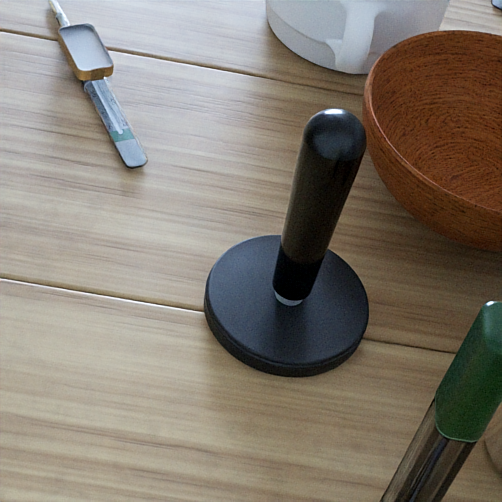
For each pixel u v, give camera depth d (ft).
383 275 1.486
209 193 1.535
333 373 1.361
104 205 1.486
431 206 1.386
